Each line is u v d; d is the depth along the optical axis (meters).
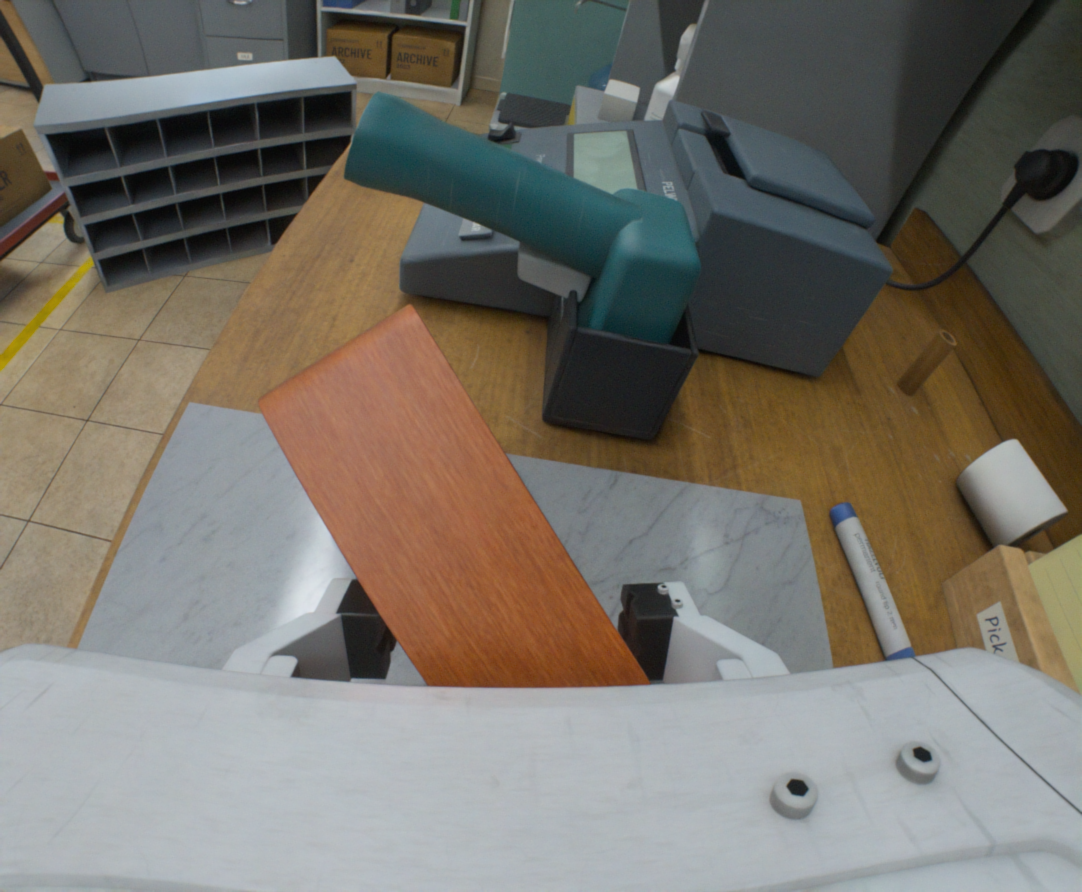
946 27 0.403
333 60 1.514
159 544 0.218
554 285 0.266
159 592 0.206
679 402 0.335
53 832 0.050
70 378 1.262
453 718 0.076
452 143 0.211
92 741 0.062
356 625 0.116
